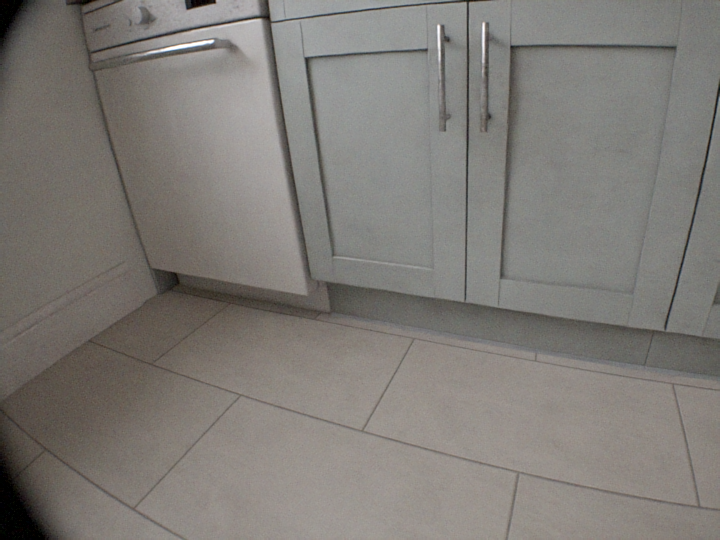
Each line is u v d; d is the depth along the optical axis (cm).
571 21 60.1
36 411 80.3
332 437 76.1
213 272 111.5
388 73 74.1
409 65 72.2
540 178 72.9
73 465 68.4
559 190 72.6
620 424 75.0
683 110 59.8
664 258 70.3
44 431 75.3
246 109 85.4
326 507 63.2
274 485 66.8
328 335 105.2
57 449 71.4
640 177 66.9
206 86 86.4
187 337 106.3
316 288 112.0
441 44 64.1
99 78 96.7
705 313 71.6
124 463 69.9
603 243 73.8
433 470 68.9
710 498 59.1
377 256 92.4
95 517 59.1
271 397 86.0
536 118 68.8
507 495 63.8
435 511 62.0
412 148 78.7
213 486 66.4
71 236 99.9
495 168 74.1
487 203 77.4
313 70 78.7
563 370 89.7
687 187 64.2
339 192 88.7
